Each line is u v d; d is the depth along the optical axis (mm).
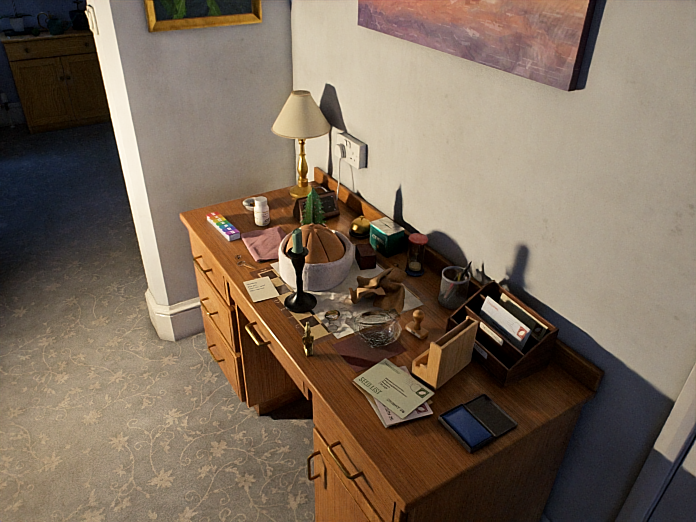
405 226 1857
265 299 1610
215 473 1960
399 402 1273
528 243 1403
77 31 4590
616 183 1144
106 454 2015
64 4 4685
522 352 1386
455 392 1320
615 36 1056
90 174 4047
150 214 2200
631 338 1218
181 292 2457
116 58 1869
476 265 1601
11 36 4389
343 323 1526
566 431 1384
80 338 2542
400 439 1200
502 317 1411
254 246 1836
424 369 1323
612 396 1309
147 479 1932
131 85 1928
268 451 2045
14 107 4834
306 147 2323
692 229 1034
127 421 2145
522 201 1380
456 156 1542
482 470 1210
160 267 2342
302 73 2171
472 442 1180
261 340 1990
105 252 3163
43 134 4711
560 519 1595
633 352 1224
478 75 1387
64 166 4158
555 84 1173
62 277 2945
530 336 1345
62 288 2863
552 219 1315
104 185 3897
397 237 1794
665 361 1161
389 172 1848
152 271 2364
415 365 1345
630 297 1191
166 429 2118
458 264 1671
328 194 2014
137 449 2037
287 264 1627
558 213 1295
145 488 1902
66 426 2116
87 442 2057
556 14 1123
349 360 1403
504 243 1477
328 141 2146
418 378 1353
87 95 4786
